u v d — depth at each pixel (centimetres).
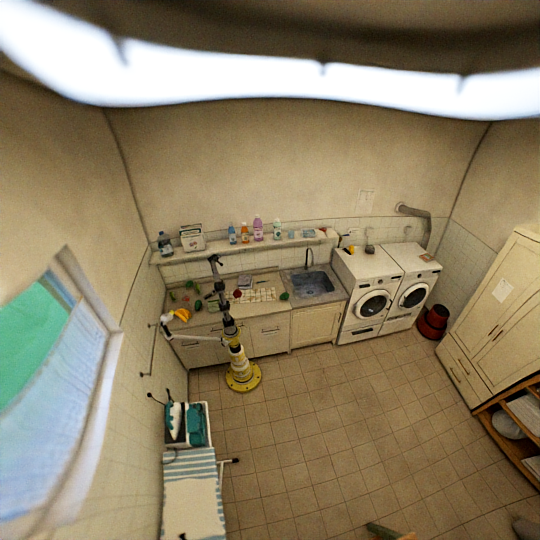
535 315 152.7
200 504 113.4
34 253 71.3
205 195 193.3
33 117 82.1
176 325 213.1
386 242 282.4
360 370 281.5
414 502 172.3
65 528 68.4
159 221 197.1
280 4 24.8
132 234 170.0
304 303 235.9
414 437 218.4
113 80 27.9
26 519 68.0
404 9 26.5
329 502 177.8
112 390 108.9
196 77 29.4
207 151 166.0
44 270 83.1
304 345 305.2
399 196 238.2
